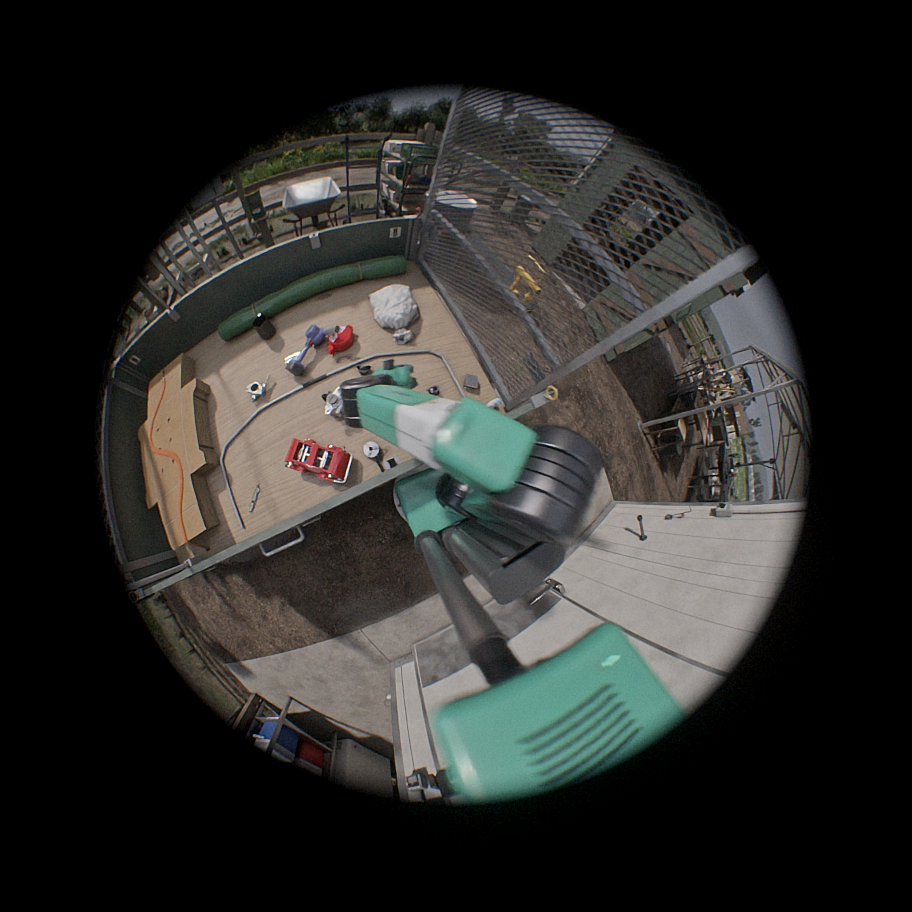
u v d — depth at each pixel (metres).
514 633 0.917
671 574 0.678
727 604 0.273
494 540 0.447
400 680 0.837
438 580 0.341
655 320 0.279
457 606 0.243
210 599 0.698
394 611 1.152
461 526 0.618
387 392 0.257
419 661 0.916
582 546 1.482
